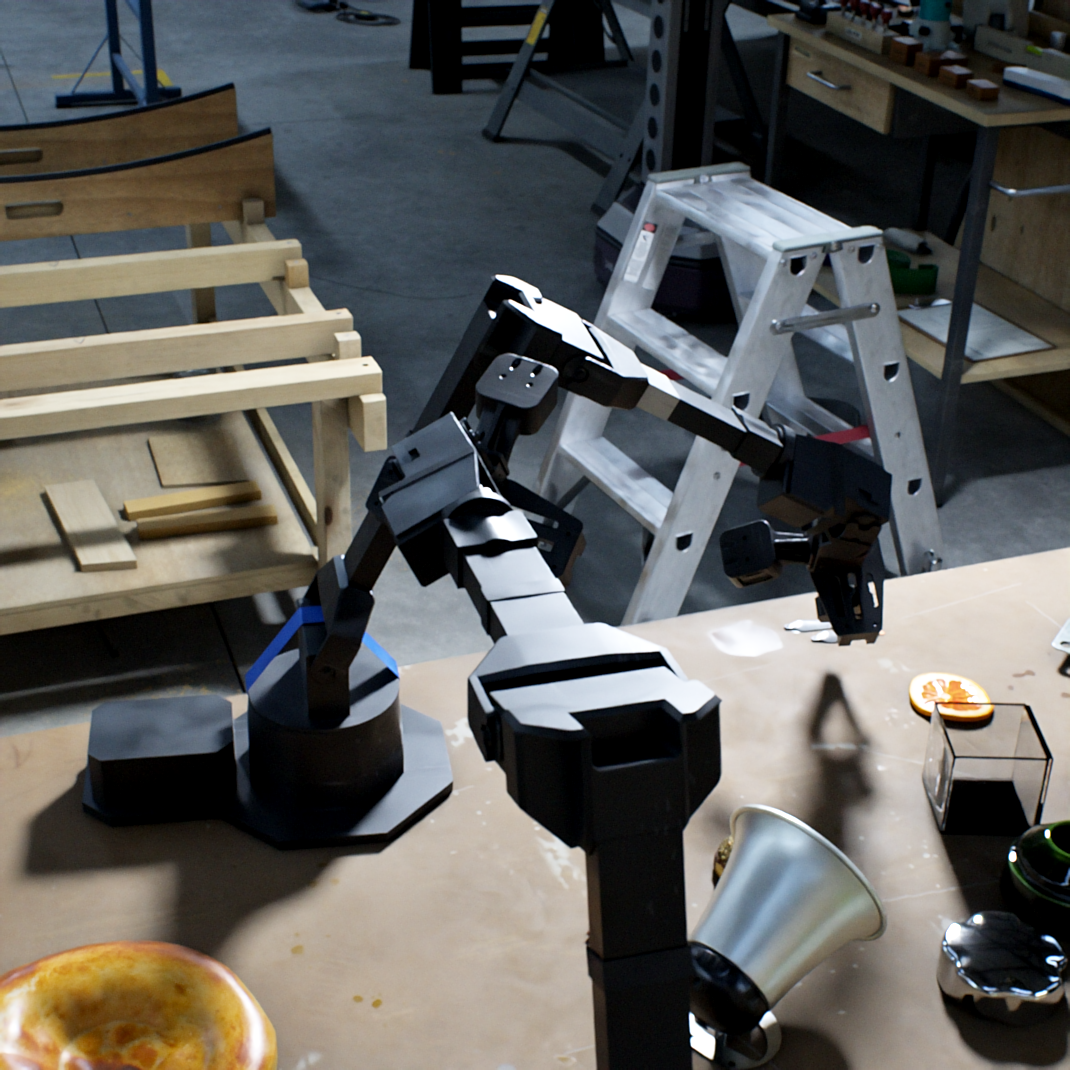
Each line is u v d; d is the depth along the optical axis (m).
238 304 4.549
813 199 5.483
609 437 3.879
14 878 1.295
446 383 1.282
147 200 3.366
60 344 2.697
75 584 2.895
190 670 2.999
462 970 1.220
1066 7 3.735
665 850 0.746
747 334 2.755
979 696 1.532
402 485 1.004
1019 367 3.521
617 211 4.552
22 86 6.482
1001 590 1.714
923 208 4.254
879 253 2.806
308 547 3.028
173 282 3.084
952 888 1.311
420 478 1.003
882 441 3.000
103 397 2.585
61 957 1.157
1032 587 1.720
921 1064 1.151
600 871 0.739
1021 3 3.668
